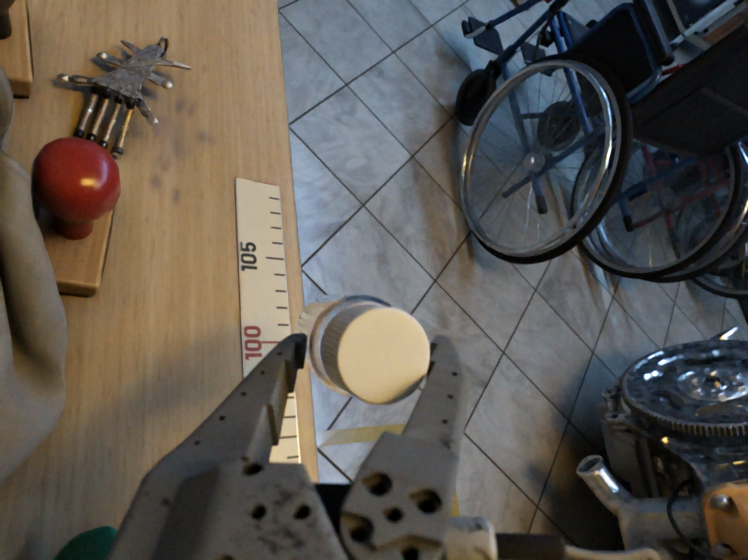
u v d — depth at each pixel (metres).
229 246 0.281
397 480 0.099
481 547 0.102
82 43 0.279
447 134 1.834
